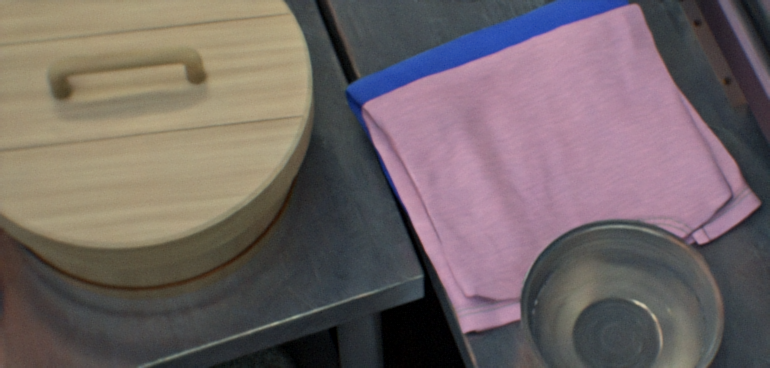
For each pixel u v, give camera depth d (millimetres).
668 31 1579
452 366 2470
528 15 1566
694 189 1489
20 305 1469
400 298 1511
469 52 1545
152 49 1388
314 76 1576
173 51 1388
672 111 1517
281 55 1435
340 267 1493
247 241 1461
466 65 1526
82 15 1446
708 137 1514
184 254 1384
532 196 1488
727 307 1459
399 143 1481
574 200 1491
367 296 1486
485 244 1457
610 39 1536
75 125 1400
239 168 1387
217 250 1435
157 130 1400
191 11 1451
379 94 1513
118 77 1421
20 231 1375
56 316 1465
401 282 1490
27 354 1449
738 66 1467
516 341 1440
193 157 1390
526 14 1568
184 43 1437
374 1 1584
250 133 1401
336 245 1502
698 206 1487
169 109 1409
